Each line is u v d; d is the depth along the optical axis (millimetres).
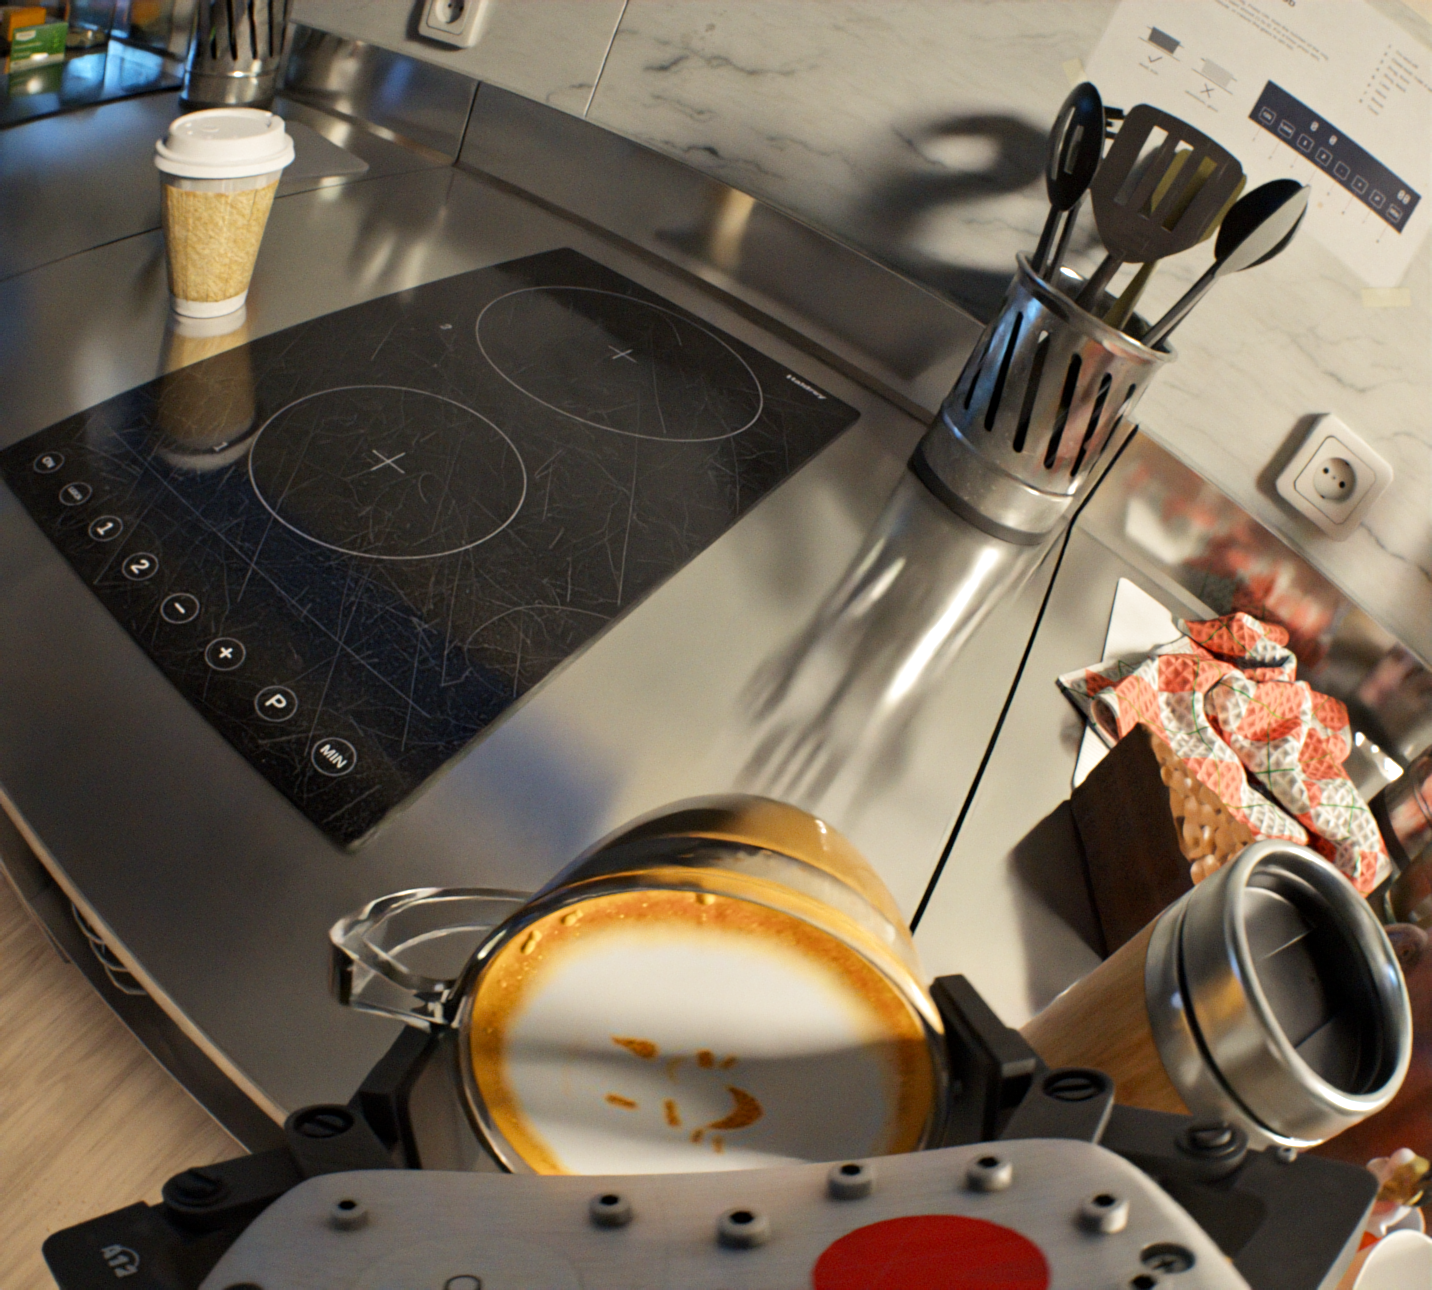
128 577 323
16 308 420
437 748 331
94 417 378
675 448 540
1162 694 534
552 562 428
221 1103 696
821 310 723
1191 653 561
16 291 431
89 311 444
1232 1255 79
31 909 742
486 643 377
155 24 891
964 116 600
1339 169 471
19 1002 795
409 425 464
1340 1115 139
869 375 732
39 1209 632
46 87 709
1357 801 504
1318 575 613
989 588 569
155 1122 789
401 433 457
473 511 434
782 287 728
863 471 617
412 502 422
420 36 768
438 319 557
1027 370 551
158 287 486
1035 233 624
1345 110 443
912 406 725
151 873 252
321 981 254
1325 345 546
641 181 734
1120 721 485
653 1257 65
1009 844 411
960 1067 124
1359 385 544
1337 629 623
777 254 714
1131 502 673
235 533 365
